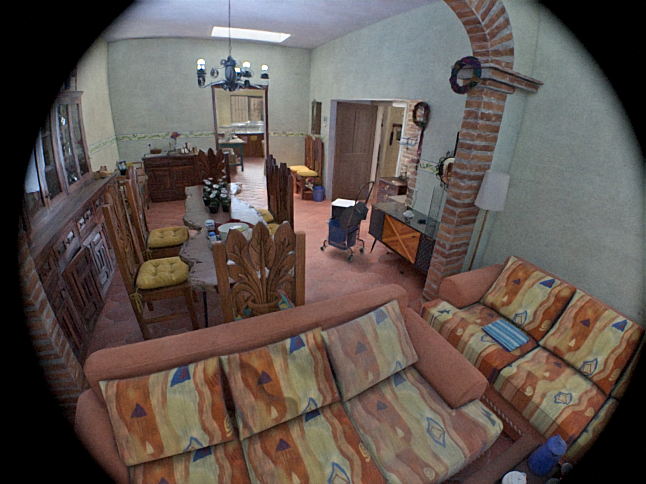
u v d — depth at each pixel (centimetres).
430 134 310.8
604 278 176.6
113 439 96.5
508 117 207.1
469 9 153.3
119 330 221.3
